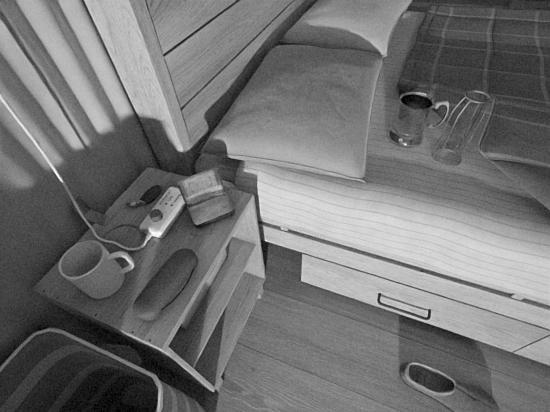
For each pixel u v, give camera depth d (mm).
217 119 983
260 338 1082
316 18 1204
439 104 803
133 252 675
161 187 795
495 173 784
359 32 1139
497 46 1173
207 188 744
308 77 880
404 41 1315
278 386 982
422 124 823
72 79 653
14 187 605
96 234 705
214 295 832
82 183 728
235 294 1069
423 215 705
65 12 612
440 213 699
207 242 681
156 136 849
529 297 723
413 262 828
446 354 1014
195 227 710
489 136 781
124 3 579
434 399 929
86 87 677
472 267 729
